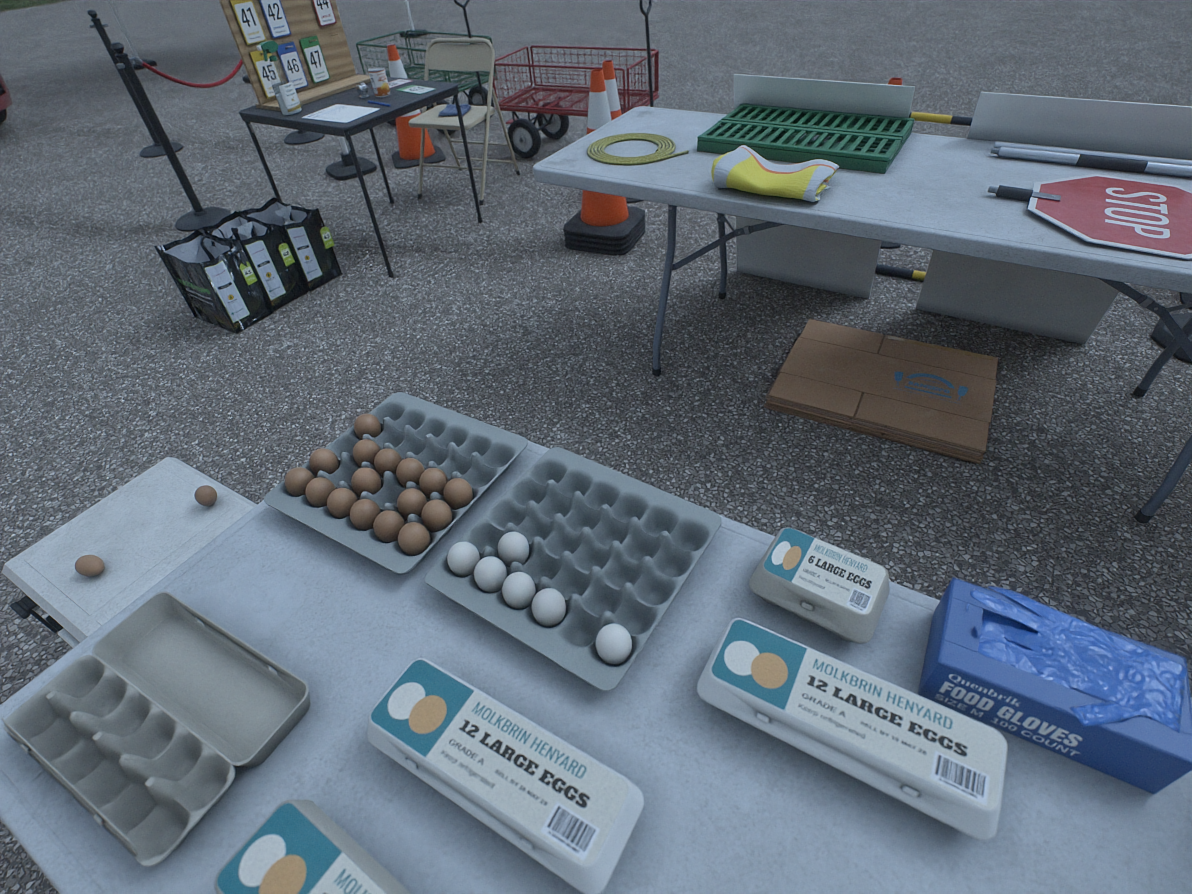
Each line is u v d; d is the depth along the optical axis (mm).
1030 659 662
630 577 838
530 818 574
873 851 598
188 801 650
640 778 658
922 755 593
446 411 1082
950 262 2390
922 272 2781
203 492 1372
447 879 602
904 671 726
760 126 2092
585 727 701
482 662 767
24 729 720
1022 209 1606
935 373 2220
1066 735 627
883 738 606
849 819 619
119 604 1227
